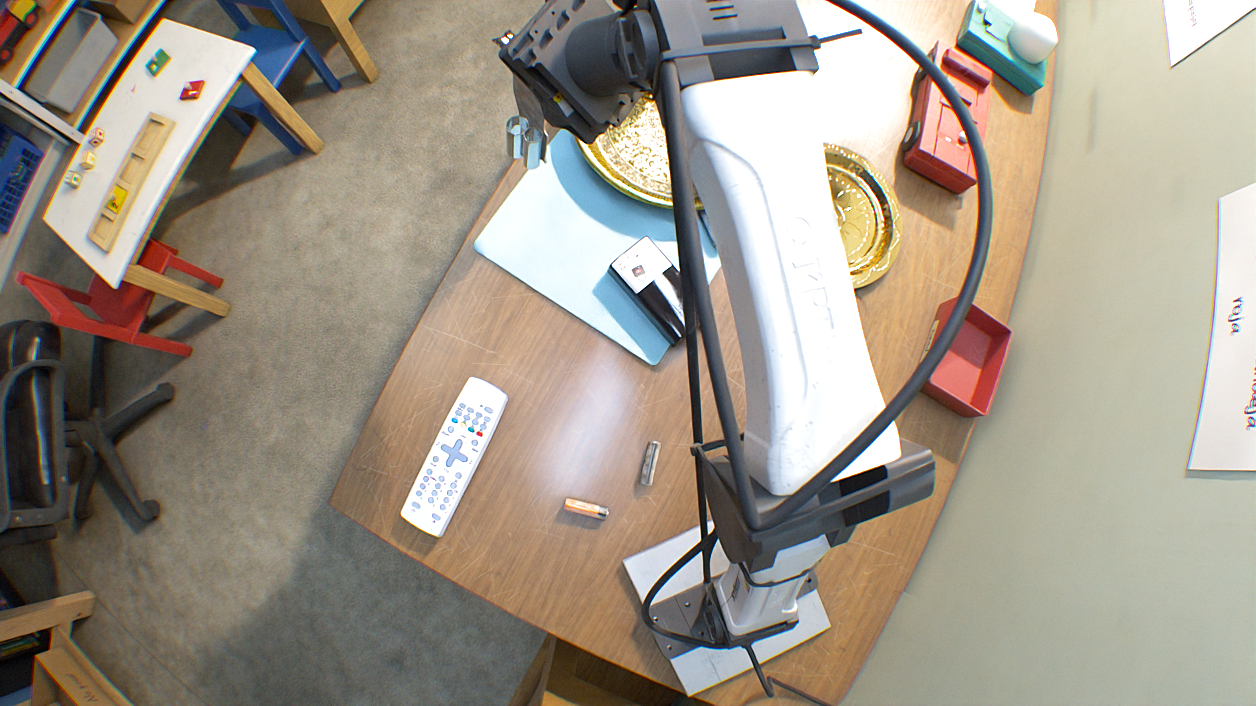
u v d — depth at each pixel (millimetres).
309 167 1505
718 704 634
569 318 694
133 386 1398
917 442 685
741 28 231
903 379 696
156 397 1317
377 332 1446
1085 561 387
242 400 1409
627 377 687
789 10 233
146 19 1497
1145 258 451
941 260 720
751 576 373
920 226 726
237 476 1379
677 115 220
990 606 487
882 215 720
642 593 641
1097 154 598
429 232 1486
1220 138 344
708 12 230
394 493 659
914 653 565
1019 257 727
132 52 1568
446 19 1584
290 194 1493
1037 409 570
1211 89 361
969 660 469
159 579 1319
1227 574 224
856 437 219
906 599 646
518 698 1182
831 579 659
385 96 1541
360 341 1442
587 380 685
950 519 647
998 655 433
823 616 641
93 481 1292
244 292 1450
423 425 672
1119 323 470
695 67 231
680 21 229
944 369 697
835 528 315
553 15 358
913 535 669
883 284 712
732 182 238
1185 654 228
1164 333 392
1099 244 549
